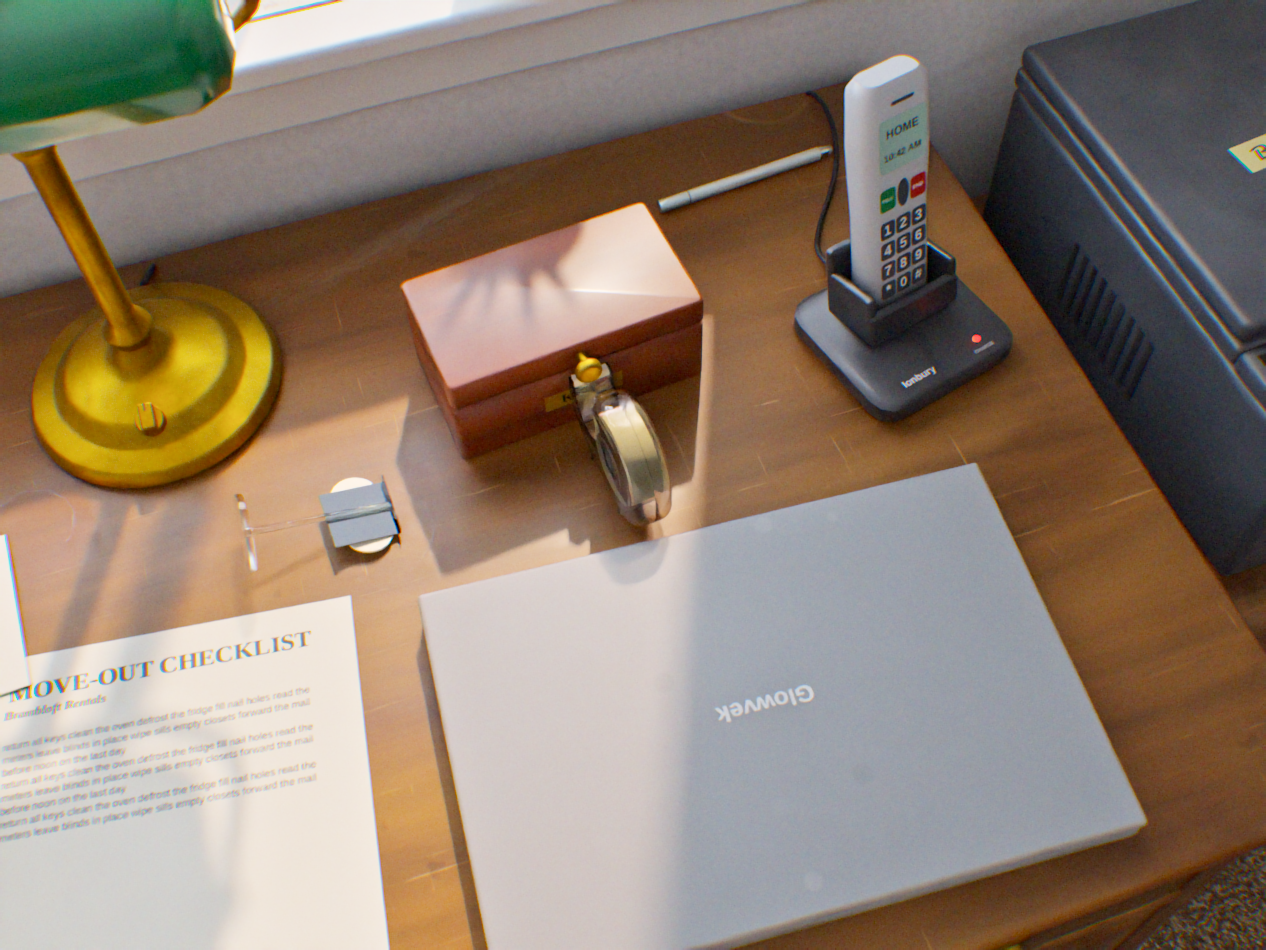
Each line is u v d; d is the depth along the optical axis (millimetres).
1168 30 947
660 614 742
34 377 871
